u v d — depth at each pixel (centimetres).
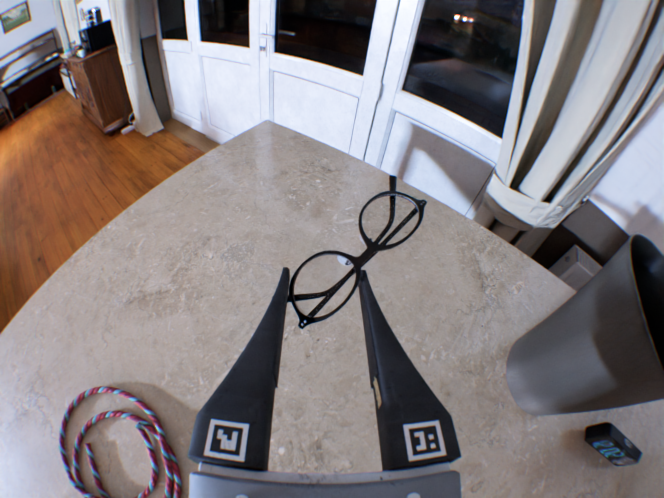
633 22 19.0
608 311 20.2
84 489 19.8
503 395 37.6
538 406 31.1
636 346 14.7
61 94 328.9
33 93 284.8
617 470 24.1
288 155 69.0
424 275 51.1
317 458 31.1
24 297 110.9
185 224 52.4
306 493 7.6
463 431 34.1
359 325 43.9
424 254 54.2
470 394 37.8
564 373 25.5
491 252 56.8
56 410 26.1
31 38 214.8
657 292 22.4
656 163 42.0
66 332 34.6
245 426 10.2
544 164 59.2
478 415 35.6
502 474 29.0
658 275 22.4
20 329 31.7
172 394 33.4
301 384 37.4
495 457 31.0
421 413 11.1
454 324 45.4
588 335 22.6
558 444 31.0
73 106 282.0
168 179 60.0
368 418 35.1
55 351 32.0
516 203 70.2
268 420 11.0
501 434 33.4
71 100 299.9
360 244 53.9
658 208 47.5
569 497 23.7
